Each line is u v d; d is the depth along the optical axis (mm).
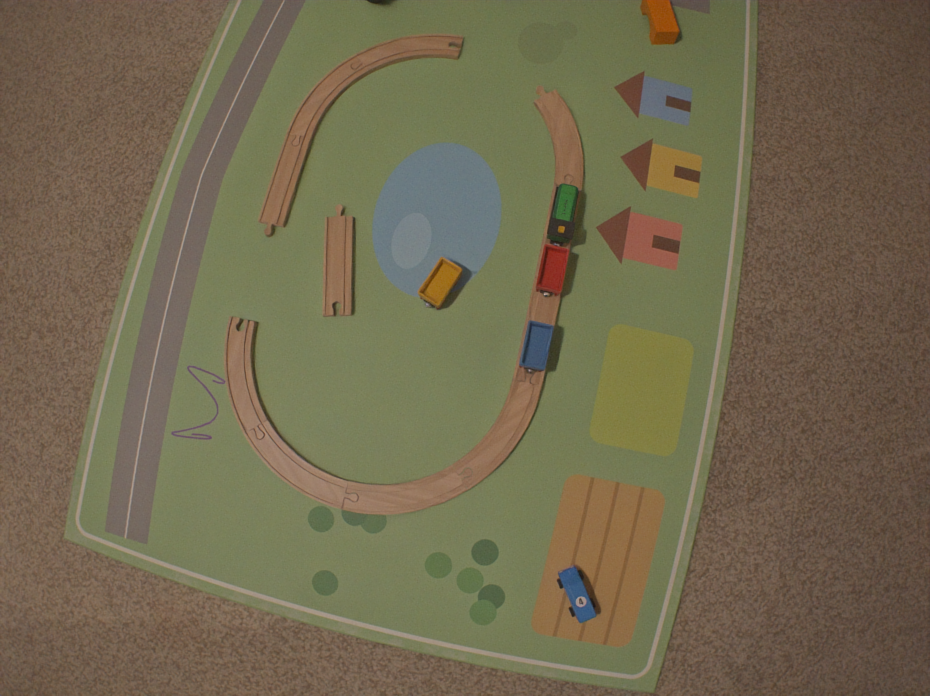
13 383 1007
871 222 1030
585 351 995
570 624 927
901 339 994
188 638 935
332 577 945
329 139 1059
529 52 1081
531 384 976
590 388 985
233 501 965
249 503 964
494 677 921
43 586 947
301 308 1013
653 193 1035
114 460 977
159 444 981
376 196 1040
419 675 923
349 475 970
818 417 976
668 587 933
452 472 960
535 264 1018
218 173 1054
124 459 977
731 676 911
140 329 1012
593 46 1082
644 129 1054
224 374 998
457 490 955
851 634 914
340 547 952
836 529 945
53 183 1067
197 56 1102
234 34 1101
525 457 970
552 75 1073
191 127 1070
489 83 1071
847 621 918
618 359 992
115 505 965
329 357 999
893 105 1070
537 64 1077
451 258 1022
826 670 905
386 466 971
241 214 1040
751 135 1051
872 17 1105
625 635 922
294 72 1083
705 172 1040
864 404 978
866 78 1079
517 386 979
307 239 1031
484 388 988
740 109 1060
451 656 922
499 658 920
